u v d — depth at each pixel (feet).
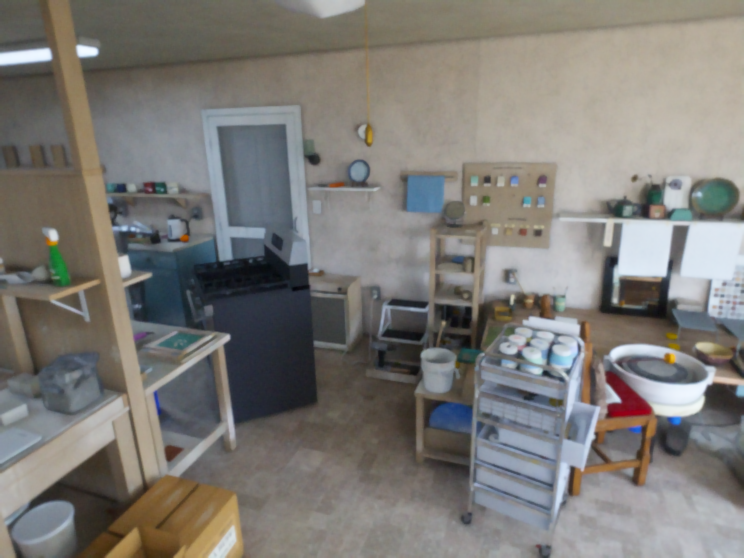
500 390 7.512
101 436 6.394
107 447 6.745
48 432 5.825
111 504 7.453
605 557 6.924
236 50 12.169
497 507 7.282
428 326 12.717
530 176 11.657
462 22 9.581
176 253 13.801
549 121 11.213
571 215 11.305
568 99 10.958
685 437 9.147
